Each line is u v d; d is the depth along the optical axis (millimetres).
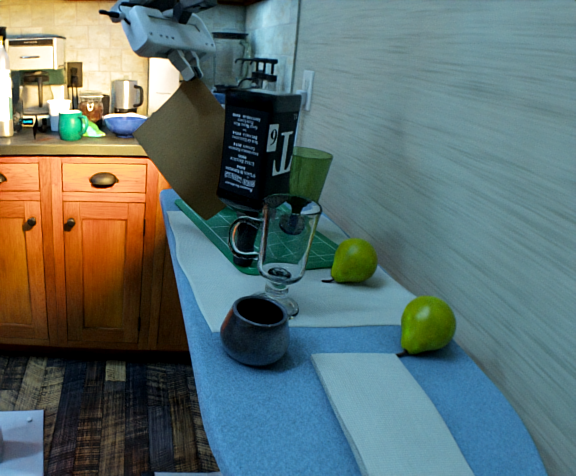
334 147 983
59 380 1690
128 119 1518
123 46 1788
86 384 1669
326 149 1028
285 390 424
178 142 683
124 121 1381
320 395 414
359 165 864
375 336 498
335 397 397
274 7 1332
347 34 877
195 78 639
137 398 1597
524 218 423
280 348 443
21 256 1574
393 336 496
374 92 786
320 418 385
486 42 464
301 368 454
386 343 484
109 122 1410
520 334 422
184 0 590
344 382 413
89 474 1287
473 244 521
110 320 1667
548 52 360
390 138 739
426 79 614
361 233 858
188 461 1324
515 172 436
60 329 1692
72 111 1430
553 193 375
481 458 312
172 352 1797
